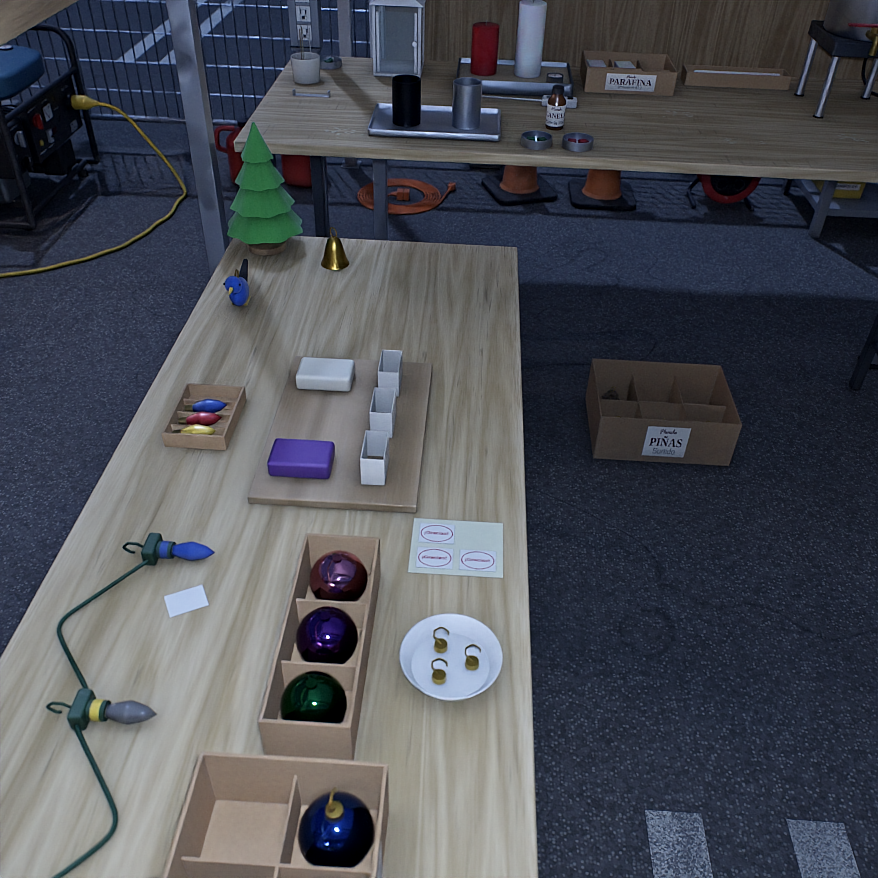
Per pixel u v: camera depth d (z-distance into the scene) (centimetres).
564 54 212.5
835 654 176.8
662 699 167.2
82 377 246.0
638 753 157.9
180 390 116.6
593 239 325.8
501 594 89.9
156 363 252.6
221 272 142.9
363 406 112.9
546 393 246.3
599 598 186.8
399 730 77.1
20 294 281.6
